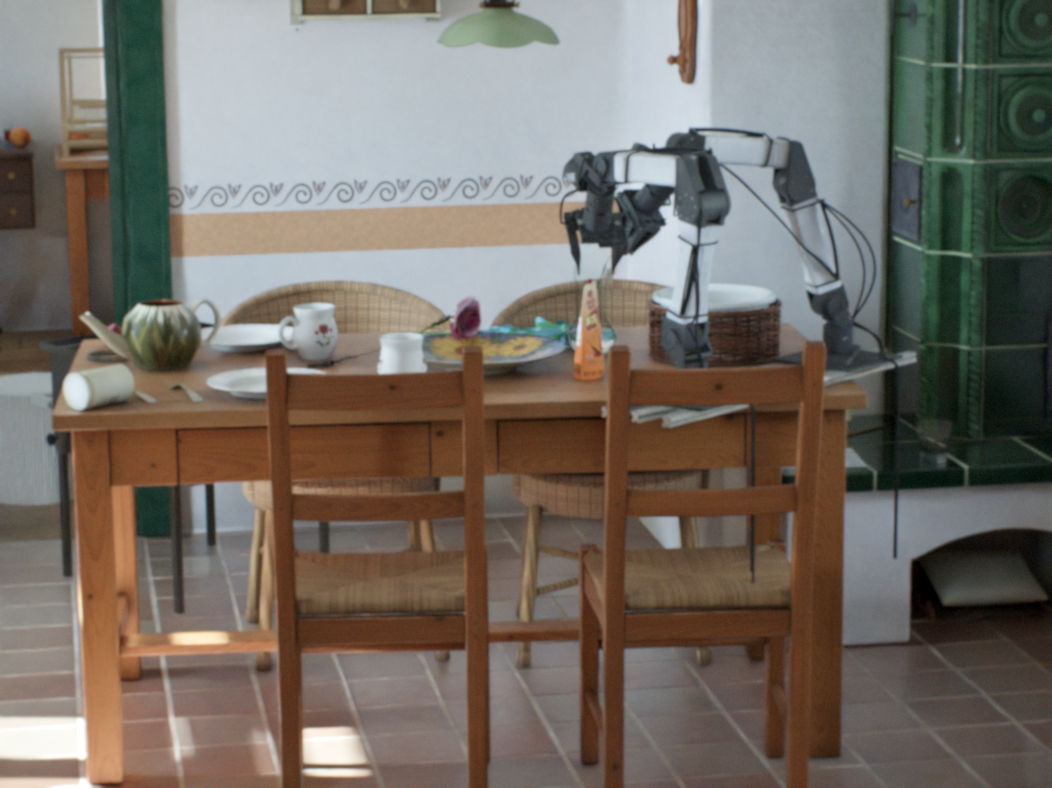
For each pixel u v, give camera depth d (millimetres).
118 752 5355
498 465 5321
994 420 6469
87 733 5341
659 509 4942
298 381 4829
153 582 6884
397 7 7101
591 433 5323
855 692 5920
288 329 5953
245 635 5730
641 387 4843
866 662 6140
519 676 6064
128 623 6024
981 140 6315
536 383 5441
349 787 5342
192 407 5232
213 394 5359
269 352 4811
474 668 5052
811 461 4932
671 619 5043
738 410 5294
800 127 6604
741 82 6556
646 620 5040
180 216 7216
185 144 7182
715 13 6511
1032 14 6276
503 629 5757
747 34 6535
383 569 5255
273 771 5440
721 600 5052
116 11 7246
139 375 5566
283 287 6420
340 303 6464
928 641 6301
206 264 7254
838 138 6627
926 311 6474
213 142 7194
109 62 7346
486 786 5111
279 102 7204
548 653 6234
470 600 5019
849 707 5816
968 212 6365
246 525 7415
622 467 4909
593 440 5326
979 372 6428
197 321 5628
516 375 5528
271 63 7180
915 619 6484
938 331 6470
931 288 6455
